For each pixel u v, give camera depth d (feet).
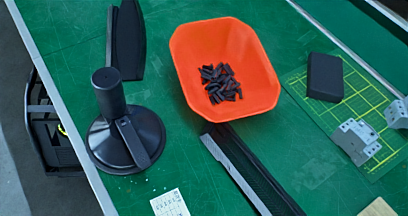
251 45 2.440
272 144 2.183
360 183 2.066
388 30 2.963
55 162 4.048
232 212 1.900
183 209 1.886
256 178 2.034
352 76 2.587
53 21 2.707
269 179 1.965
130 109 2.152
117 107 1.980
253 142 2.182
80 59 2.490
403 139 2.275
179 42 2.372
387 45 2.844
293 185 2.025
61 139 3.799
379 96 2.487
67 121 2.165
